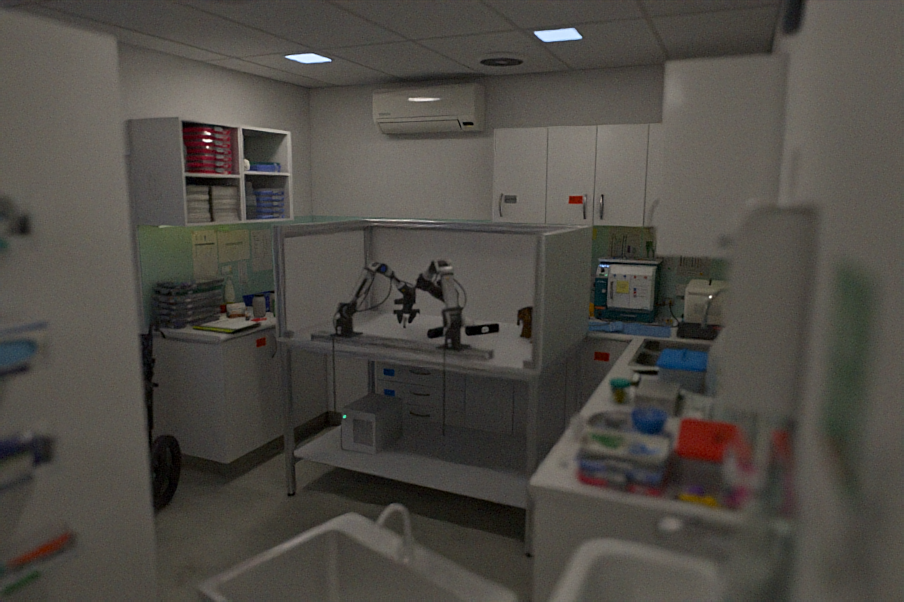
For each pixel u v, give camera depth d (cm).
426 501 349.6
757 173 191.9
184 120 345.1
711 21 296.8
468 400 408.8
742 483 93.7
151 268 376.4
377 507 342.6
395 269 407.1
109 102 170.8
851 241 63.7
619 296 396.8
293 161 489.6
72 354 166.3
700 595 139.7
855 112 67.3
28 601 160.3
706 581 139.1
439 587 190.8
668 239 204.9
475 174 455.6
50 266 159.2
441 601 190.7
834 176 78.6
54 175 158.5
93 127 167.1
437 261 307.2
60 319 162.6
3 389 151.0
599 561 145.8
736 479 94.1
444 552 300.4
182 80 387.9
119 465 181.8
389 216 488.7
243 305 406.0
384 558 206.4
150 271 375.9
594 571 143.8
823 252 83.0
